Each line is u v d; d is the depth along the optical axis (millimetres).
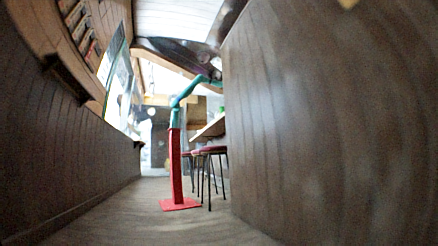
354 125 320
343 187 327
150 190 1832
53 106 424
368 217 213
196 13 1703
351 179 307
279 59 641
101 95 1133
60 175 448
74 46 518
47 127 373
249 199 829
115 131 1635
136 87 2870
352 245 219
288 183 560
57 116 469
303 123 516
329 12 346
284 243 499
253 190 800
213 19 1851
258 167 776
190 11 1652
